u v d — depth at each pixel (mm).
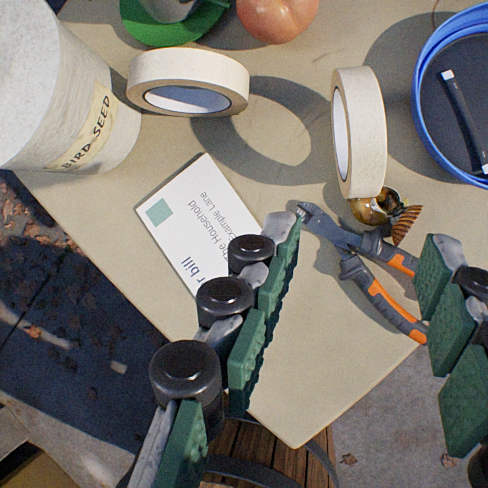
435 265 100
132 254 372
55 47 199
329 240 323
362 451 1073
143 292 374
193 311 365
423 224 313
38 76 203
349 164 238
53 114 218
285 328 348
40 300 1251
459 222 306
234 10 326
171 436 53
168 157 354
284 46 321
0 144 213
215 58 239
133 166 362
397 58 301
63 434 1310
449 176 303
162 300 370
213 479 365
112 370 1220
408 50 298
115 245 375
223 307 80
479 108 286
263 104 331
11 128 210
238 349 70
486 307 80
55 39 198
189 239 351
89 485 1318
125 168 364
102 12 353
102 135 289
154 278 370
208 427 69
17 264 1261
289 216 119
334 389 345
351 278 313
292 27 270
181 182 347
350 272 308
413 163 309
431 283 99
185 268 354
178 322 369
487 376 60
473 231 303
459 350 78
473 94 286
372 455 1068
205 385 62
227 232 343
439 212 309
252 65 329
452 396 71
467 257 307
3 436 1247
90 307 1207
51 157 255
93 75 250
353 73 224
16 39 203
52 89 202
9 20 203
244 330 75
